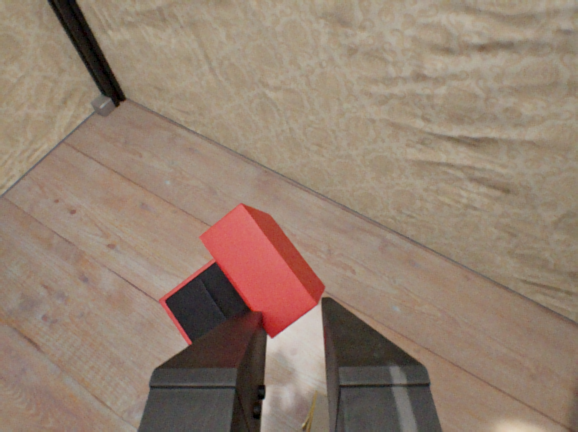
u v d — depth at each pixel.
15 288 0.536
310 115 0.468
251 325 0.143
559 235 0.401
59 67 0.597
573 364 0.487
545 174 0.349
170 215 0.596
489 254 0.496
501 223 0.436
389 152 0.444
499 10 0.261
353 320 0.145
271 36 0.397
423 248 0.570
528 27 0.260
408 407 0.093
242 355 0.112
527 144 0.335
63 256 0.561
